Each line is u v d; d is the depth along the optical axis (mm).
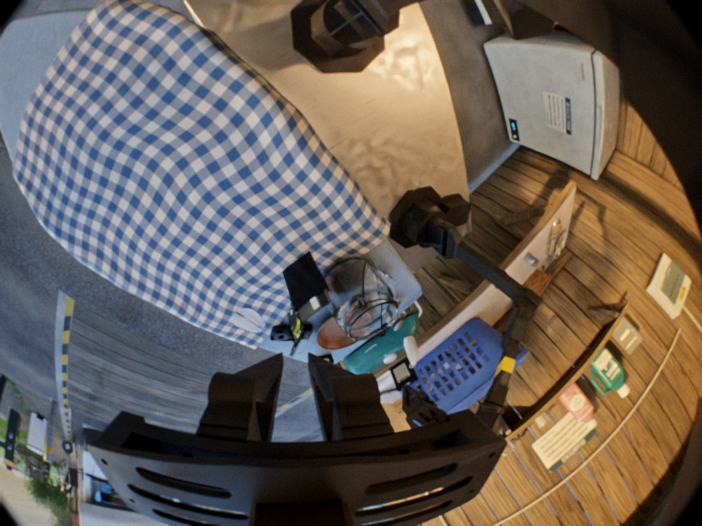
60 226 181
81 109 125
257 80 224
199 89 199
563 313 905
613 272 769
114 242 248
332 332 570
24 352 691
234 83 212
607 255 824
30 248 557
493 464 59
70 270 805
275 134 272
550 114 946
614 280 751
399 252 782
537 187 1306
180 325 1407
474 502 669
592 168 900
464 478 60
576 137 877
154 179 236
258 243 360
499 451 58
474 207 1572
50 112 92
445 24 840
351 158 528
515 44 748
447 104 517
